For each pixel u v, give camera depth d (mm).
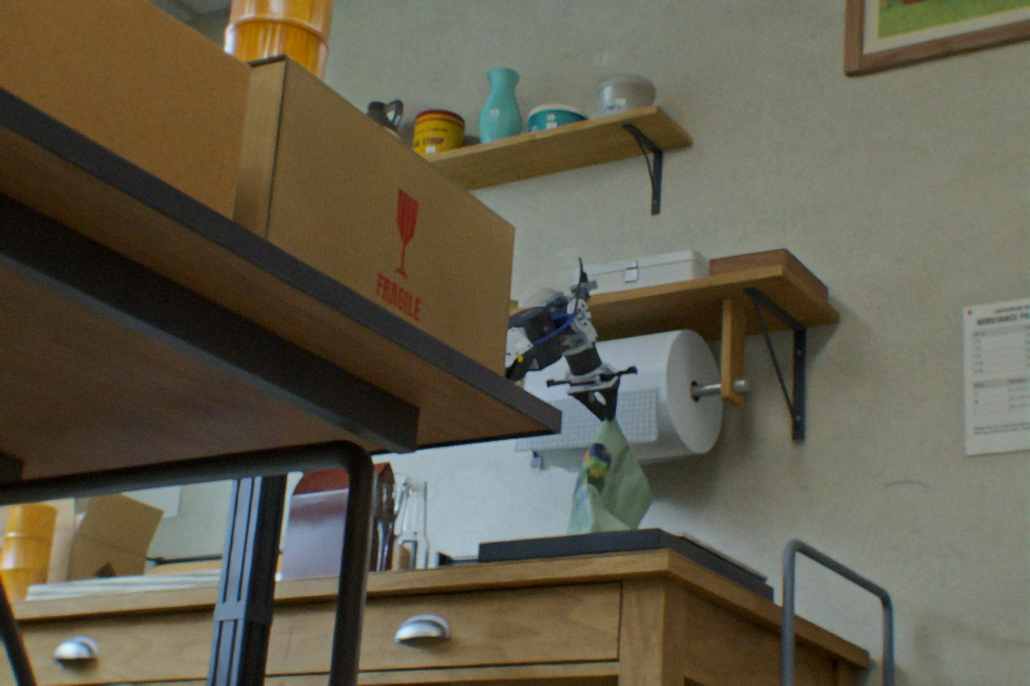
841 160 3637
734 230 3718
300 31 1599
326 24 1628
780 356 3568
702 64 3896
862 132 3632
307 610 3045
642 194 3870
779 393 3543
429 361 1550
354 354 1561
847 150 3637
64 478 1805
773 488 3484
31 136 1199
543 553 2826
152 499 4344
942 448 3330
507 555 2861
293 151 1494
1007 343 3325
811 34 3772
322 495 3156
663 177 3855
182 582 3197
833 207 3612
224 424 1778
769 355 3582
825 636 3113
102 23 1310
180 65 1368
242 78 1421
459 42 4294
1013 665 3138
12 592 3421
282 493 2889
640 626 2701
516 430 1731
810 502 3434
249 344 1495
